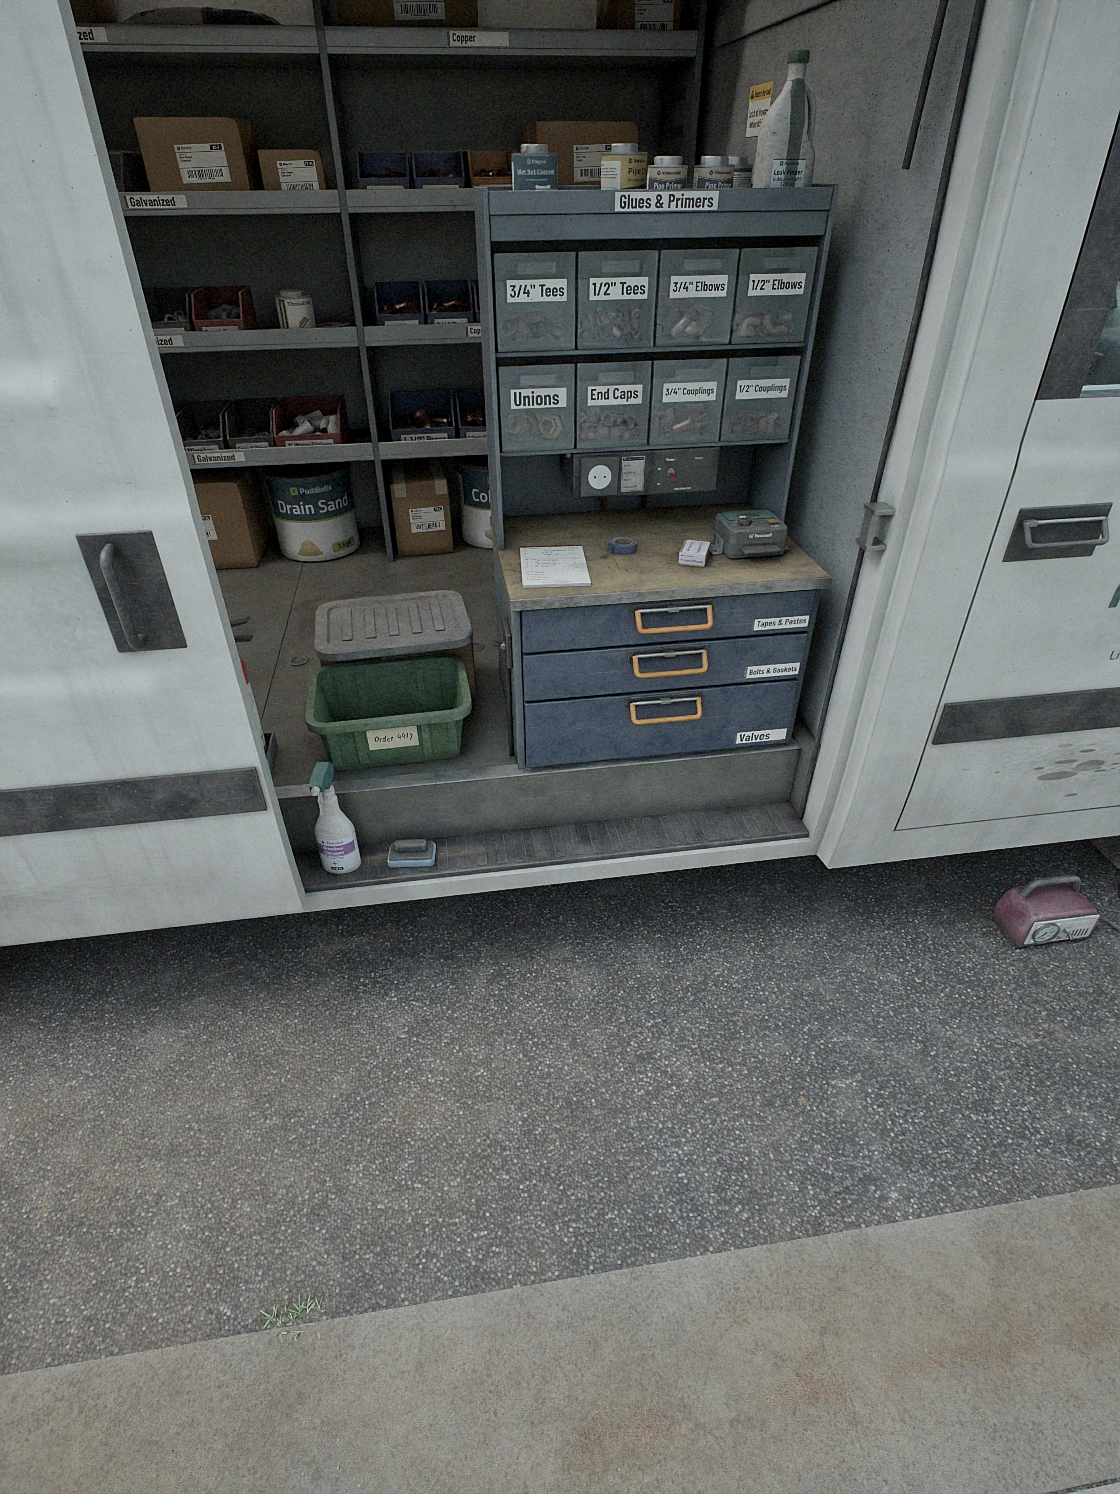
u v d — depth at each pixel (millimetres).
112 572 1180
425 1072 1839
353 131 2421
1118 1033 1908
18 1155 1689
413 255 2642
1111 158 1115
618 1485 1259
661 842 1877
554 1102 1777
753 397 1679
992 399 1276
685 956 2106
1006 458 1335
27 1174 1657
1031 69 1066
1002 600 1495
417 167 2456
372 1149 1694
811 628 1738
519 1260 1518
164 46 1999
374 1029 1933
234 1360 1393
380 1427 1319
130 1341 1417
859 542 1479
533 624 1613
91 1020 1960
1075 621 1549
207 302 2562
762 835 1895
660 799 1937
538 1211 1590
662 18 2152
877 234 1486
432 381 2872
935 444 1341
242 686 1387
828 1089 1797
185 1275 1502
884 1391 1354
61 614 1254
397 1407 1340
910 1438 1302
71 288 1019
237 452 2569
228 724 1404
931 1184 1626
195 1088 1811
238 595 2633
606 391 1628
